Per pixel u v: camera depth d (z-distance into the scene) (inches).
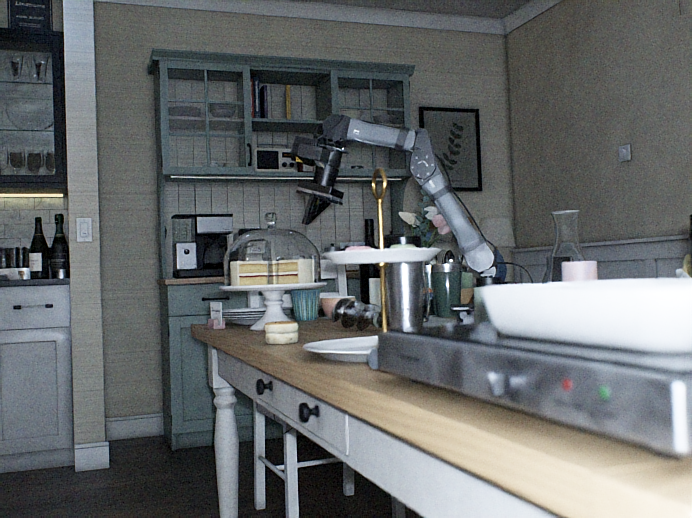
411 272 57.95
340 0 183.12
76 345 140.47
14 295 139.09
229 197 176.11
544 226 189.11
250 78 175.19
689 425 17.93
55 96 153.46
